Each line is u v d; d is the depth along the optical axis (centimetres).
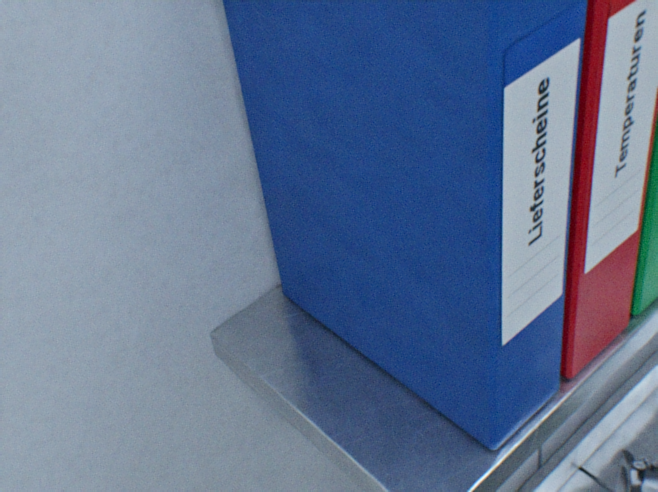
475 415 49.5
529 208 41.4
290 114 49.9
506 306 43.8
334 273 55.3
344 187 48.9
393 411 53.8
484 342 45.0
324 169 49.8
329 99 45.7
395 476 49.9
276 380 57.4
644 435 122.4
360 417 53.7
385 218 47.0
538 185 41.1
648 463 118.7
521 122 37.8
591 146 43.3
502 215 40.0
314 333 60.5
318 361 58.2
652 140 47.9
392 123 42.1
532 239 42.8
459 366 48.3
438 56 37.1
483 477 49.1
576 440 115.8
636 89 44.0
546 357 49.8
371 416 53.7
